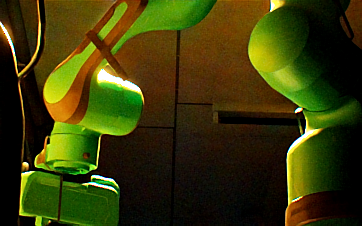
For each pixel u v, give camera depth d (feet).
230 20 11.468
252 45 3.999
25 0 11.306
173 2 5.132
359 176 3.751
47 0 11.287
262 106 13.056
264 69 3.945
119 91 5.337
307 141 3.867
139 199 16.032
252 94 12.926
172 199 15.932
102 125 5.326
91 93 5.186
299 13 3.934
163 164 14.862
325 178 3.740
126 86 5.409
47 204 5.375
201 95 13.008
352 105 4.062
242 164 14.743
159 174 15.174
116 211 5.615
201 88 12.851
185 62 12.314
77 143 5.480
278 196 15.694
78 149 5.471
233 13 11.342
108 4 11.301
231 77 12.577
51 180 5.398
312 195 3.715
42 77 12.792
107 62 5.178
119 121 5.350
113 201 5.618
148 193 15.810
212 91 12.905
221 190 15.586
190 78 12.644
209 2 5.198
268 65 3.921
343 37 4.046
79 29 11.777
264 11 11.279
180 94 13.011
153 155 14.613
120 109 5.322
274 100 13.037
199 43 11.923
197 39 11.849
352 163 3.771
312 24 3.909
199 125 13.735
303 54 3.866
